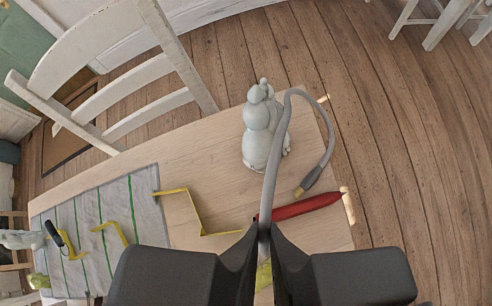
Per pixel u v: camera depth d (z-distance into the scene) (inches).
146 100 46.38
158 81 47.04
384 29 46.51
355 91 43.45
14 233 8.03
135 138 44.50
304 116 11.75
